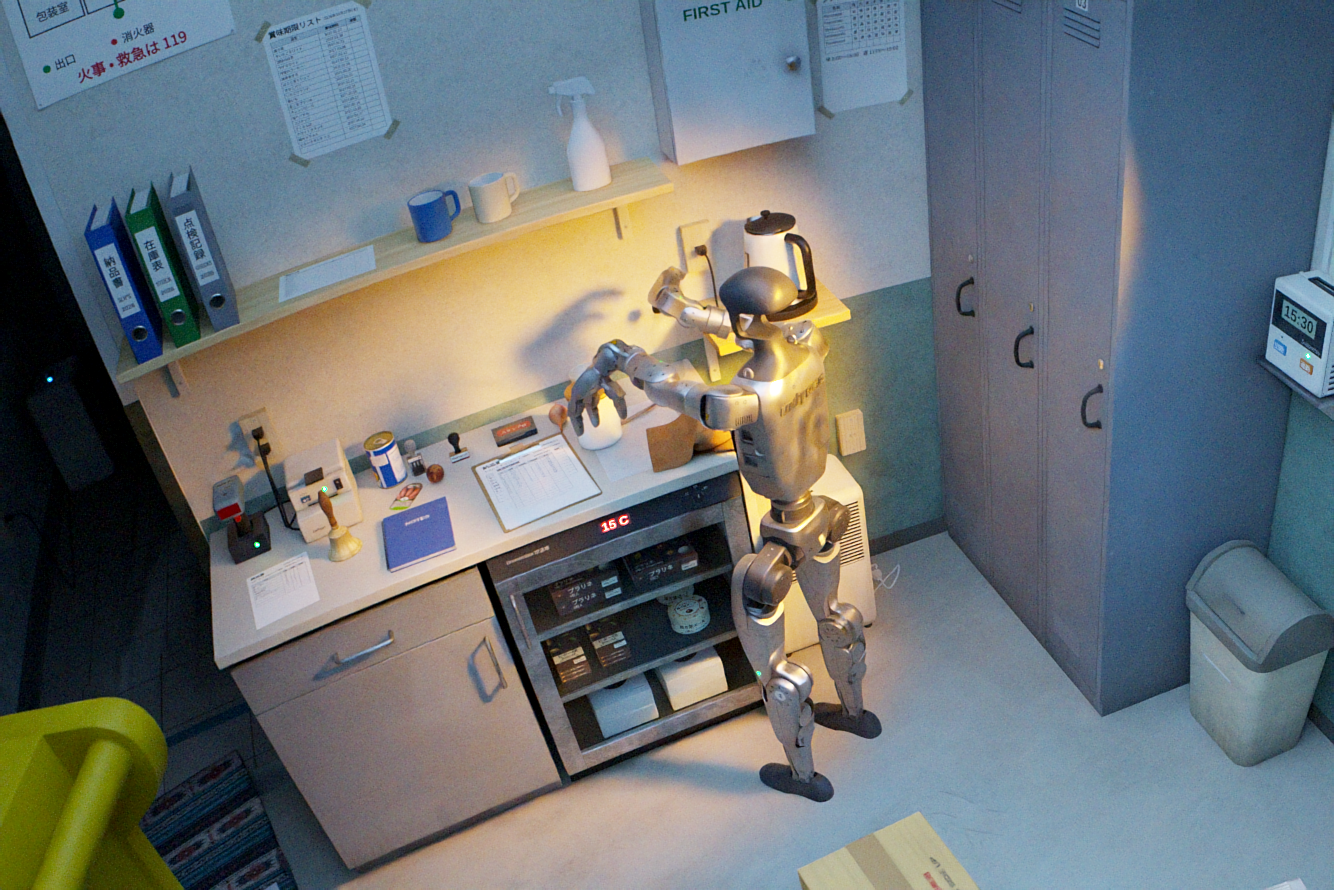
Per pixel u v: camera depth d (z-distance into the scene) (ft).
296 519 8.090
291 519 8.092
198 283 6.228
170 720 10.411
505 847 9.624
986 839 9.867
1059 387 8.855
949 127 8.564
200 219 5.961
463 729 8.848
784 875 9.571
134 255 6.227
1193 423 8.804
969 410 10.439
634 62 7.419
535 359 8.682
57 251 5.933
